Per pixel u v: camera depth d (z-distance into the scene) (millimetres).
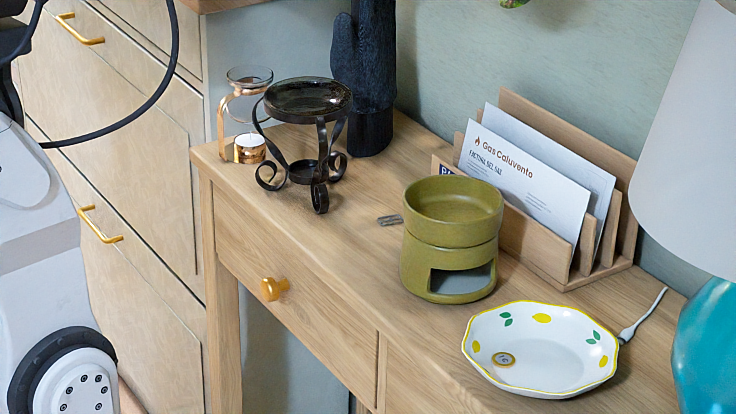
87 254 2324
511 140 1400
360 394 1359
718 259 879
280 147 1577
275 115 1379
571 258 1298
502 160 1375
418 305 1269
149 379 2197
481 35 1505
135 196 1998
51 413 1380
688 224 894
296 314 1448
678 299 1289
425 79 1637
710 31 871
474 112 1561
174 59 1218
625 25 1287
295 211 1434
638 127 1311
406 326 1236
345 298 1305
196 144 1724
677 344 1034
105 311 2321
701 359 997
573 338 1202
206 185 1576
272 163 1463
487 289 1270
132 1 1788
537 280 1315
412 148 1582
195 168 1751
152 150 1874
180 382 2053
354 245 1370
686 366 1017
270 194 1468
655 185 927
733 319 981
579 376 1160
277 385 1956
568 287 1293
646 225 936
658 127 938
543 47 1411
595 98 1357
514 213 1329
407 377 1255
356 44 1466
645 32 1265
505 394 1144
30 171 1243
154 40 1755
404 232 1270
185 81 1710
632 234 1319
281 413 1989
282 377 1954
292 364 1954
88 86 2055
